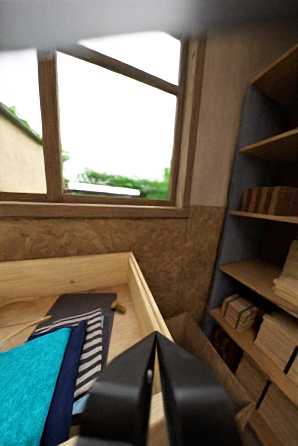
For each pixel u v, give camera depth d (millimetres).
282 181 754
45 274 395
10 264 355
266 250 843
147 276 637
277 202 498
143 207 531
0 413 159
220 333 823
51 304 381
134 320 350
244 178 667
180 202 627
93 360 236
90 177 4140
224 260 759
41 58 382
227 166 667
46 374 197
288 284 504
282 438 497
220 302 854
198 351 638
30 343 249
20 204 381
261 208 555
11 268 358
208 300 877
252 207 593
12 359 224
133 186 4176
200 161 599
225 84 557
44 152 444
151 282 655
